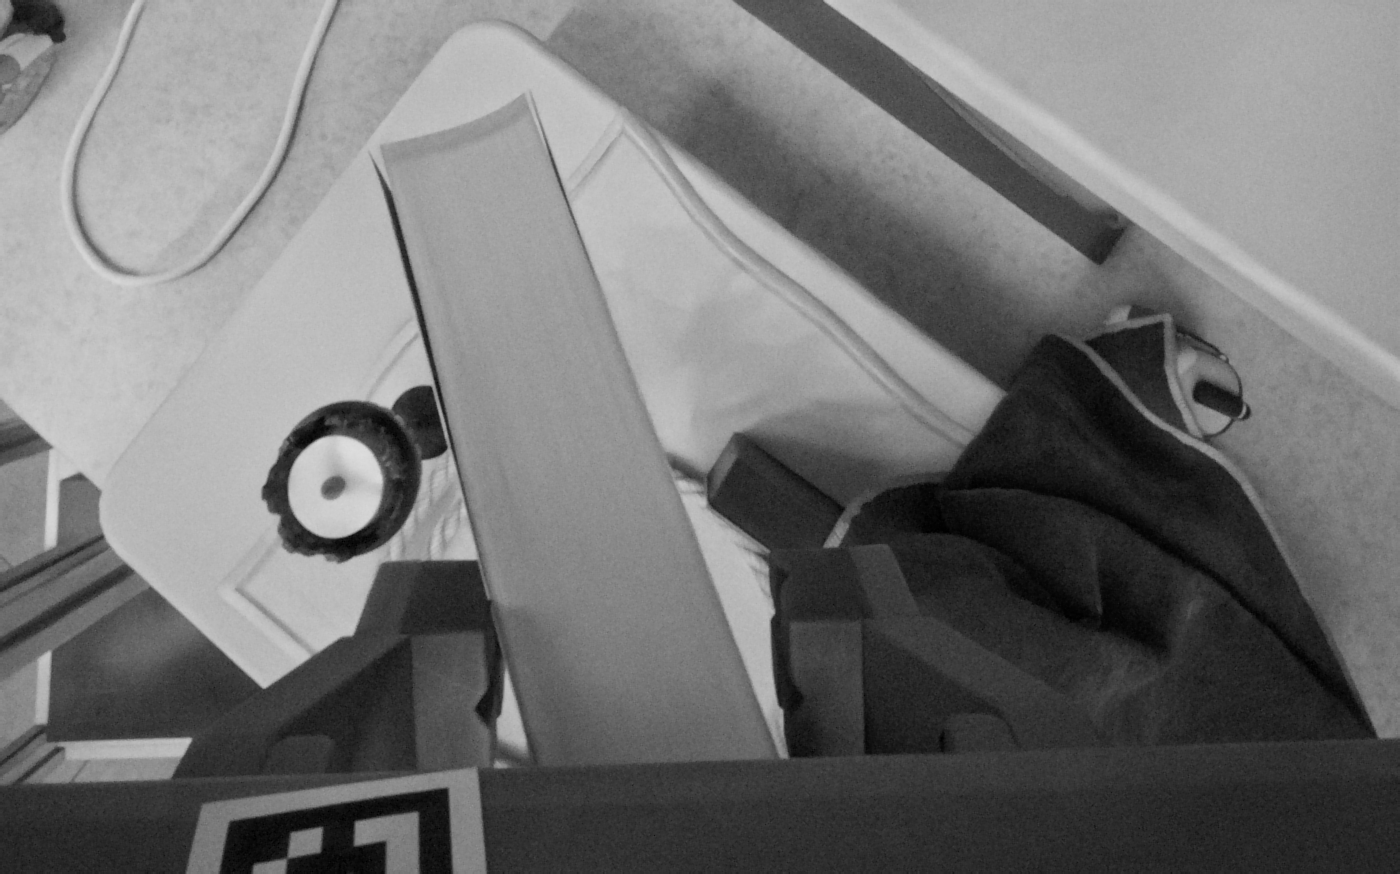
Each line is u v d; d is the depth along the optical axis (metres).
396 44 0.675
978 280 0.631
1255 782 0.086
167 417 0.552
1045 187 0.634
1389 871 0.078
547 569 0.130
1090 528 0.499
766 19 0.661
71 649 1.242
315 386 0.551
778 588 0.134
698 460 0.535
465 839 0.083
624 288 0.552
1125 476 0.523
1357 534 0.595
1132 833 0.082
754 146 0.652
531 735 0.120
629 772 0.090
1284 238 0.167
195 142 0.670
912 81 0.649
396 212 0.171
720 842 0.082
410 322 0.554
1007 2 0.176
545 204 0.160
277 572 0.535
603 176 0.563
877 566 0.133
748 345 0.543
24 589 0.634
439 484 0.529
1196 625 0.504
